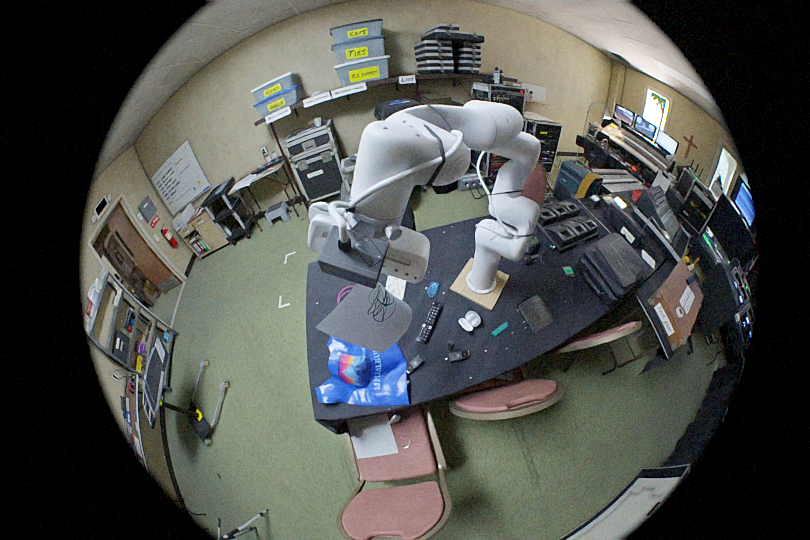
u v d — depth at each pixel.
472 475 0.871
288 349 1.489
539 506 0.594
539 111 2.578
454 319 0.801
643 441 0.582
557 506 0.542
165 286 1.945
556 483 0.687
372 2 0.964
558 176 1.501
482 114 0.289
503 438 1.007
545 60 1.791
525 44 1.594
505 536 0.471
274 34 0.897
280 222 2.601
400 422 0.788
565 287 0.829
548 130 2.020
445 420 1.137
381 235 0.271
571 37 1.301
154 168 1.086
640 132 1.587
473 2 1.063
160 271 1.706
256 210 2.644
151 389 0.446
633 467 0.464
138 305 0.875
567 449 0.840
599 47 1.201
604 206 1.175
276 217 2.703
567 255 0.937
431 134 0.224
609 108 2.352
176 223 1.693
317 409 0.605
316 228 0.292
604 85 1.997
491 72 2.006
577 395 1.073
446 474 0.896
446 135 0.232
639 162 1.614
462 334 0.761
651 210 0.925
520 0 0.760
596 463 0.674
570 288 0.823
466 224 1.112
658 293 0.614
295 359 1.436
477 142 0.333
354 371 0.628
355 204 0.231
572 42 1.385
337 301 0.889
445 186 2.488
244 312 1.727
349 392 0.647
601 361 1.177
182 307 1.804
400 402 0.611
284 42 1.056
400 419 0.797
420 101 2.036
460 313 0.814
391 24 1.289
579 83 2.071
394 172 0.204
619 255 0.725
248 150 1.933
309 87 1.676
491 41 1.596
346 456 0.988
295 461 0.915
